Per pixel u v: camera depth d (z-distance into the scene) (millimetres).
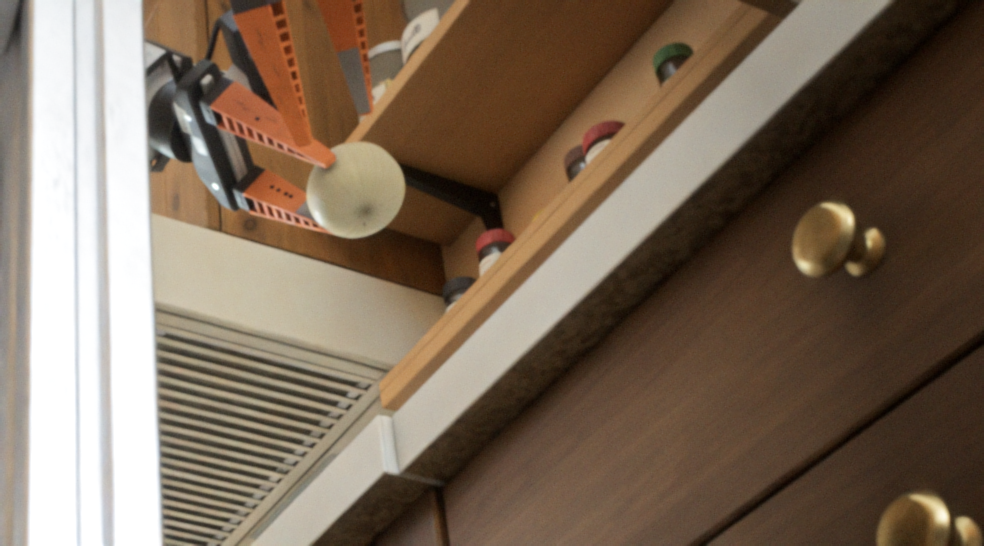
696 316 785
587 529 826
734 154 747
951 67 676
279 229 2074
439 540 939
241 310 1977
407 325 2092
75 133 566
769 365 735
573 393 858
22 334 523
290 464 2219
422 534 954
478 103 1967
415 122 1988
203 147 1388
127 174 563
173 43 2254
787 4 1390
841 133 724
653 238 791
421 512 960
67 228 543
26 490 488
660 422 793
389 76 2211
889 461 663
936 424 646
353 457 979
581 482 837
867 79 712
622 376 825
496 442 912
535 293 861
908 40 695
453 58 1907
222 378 2052
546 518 857
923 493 613
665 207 780
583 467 839
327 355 2025
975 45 667
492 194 2093
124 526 491
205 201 2044
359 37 1356
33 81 572
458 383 909
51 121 565
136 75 589
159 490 502
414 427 941
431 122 1989
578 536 831
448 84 1940
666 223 782
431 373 1922
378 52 2163
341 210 1311
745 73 748
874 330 684
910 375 662
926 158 678
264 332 1980
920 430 652
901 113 695
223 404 2094
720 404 758
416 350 1931
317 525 1002
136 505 496
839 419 691
